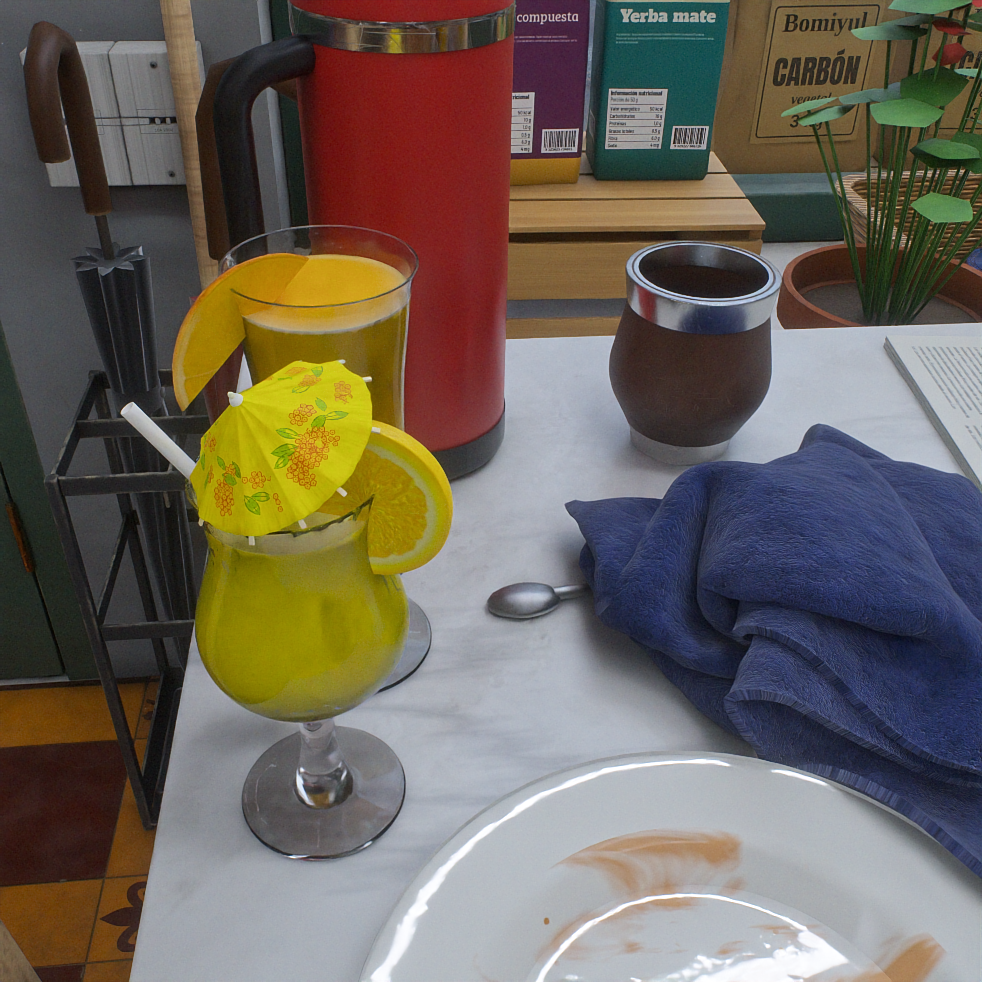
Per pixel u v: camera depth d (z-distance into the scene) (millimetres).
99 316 954
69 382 1152
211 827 359
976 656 370
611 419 575
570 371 618
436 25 396
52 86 764
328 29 401
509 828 338
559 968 315
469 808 367
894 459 548
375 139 419
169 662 1410
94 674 1409
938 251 1147
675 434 520
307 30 409
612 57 928
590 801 348
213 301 317
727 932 325
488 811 342
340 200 441
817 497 403
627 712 404
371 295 340
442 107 415
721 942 322
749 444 557
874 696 368
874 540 391
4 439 1185
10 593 1314
